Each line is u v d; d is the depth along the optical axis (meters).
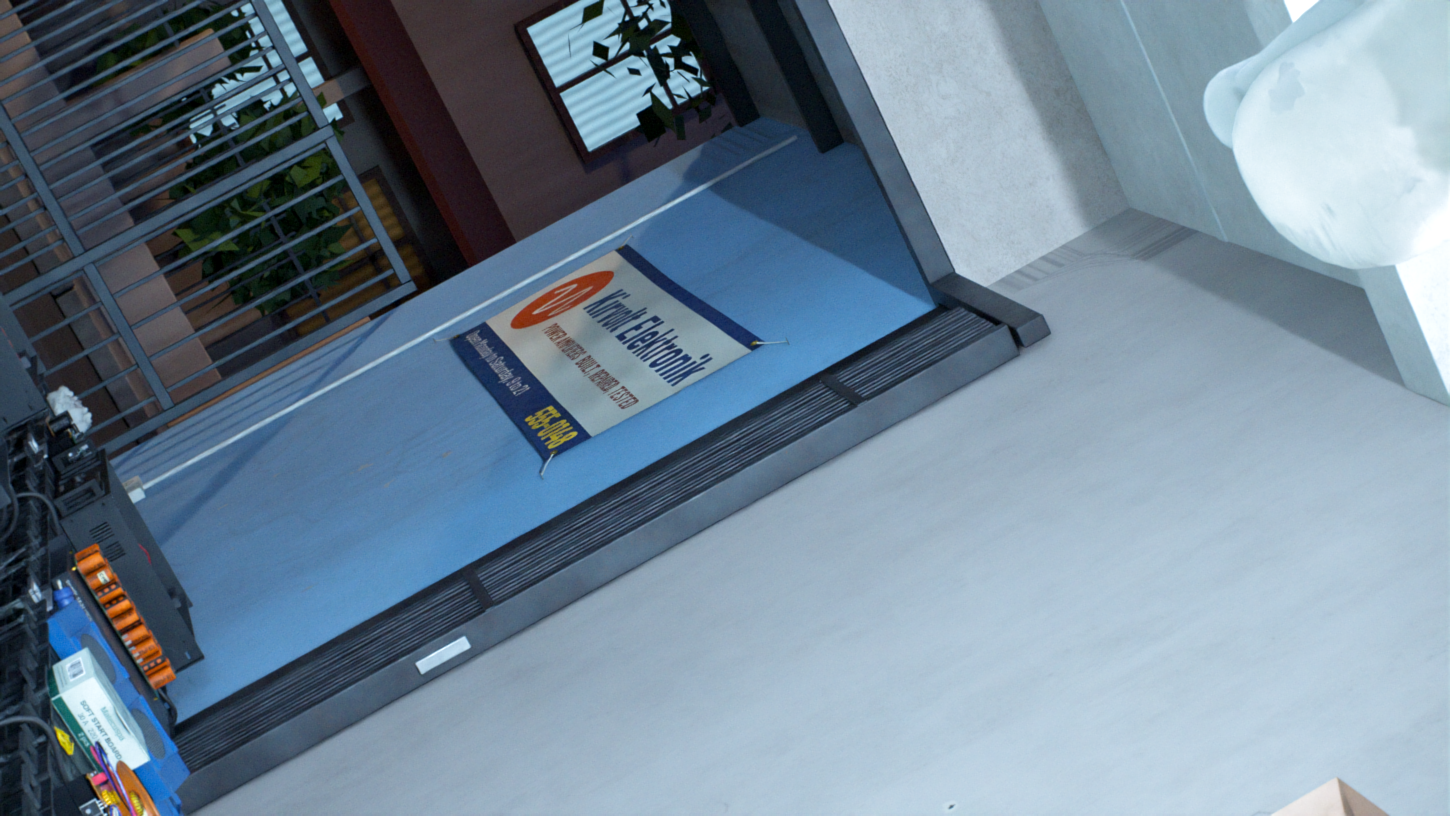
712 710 5.335
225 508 8.362
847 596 5.543
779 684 5.302
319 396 9.112
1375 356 5.428
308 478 8.240
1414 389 5.178
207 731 6.312
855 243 7.850
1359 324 5.613
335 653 6.392
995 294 6.596
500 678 6.010
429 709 6.035
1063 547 5.279
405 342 9.250
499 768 5.556
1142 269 6.526
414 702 6.117
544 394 7.854
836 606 5.522
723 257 8.372
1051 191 6.939
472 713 5.897
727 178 9.280
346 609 6.936
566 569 6.185
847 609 5.483
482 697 5.956
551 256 9.418
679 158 9.895
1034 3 6.832
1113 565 5.102
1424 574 4.523
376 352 9.310
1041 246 6.962
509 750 5.617
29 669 5.094
